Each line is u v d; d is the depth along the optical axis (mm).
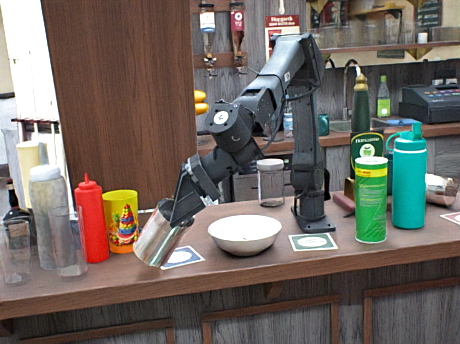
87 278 1037
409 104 2959
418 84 3042
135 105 1322
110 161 1368
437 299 1255
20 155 1245
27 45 3106
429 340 1279
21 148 1235
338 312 1201
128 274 1045
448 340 1289
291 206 1380
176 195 1004
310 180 1204
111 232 1143
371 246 1114
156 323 1121
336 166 2633
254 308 1157
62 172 3202
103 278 1033
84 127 1319
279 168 1388
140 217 1397
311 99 1137
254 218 1190
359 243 1134
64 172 3050
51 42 1224
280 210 1387
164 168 1405
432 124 2792
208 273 1032
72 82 1269
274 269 1056
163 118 1350
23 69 3181
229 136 873
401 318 1248
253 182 2580
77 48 1241
